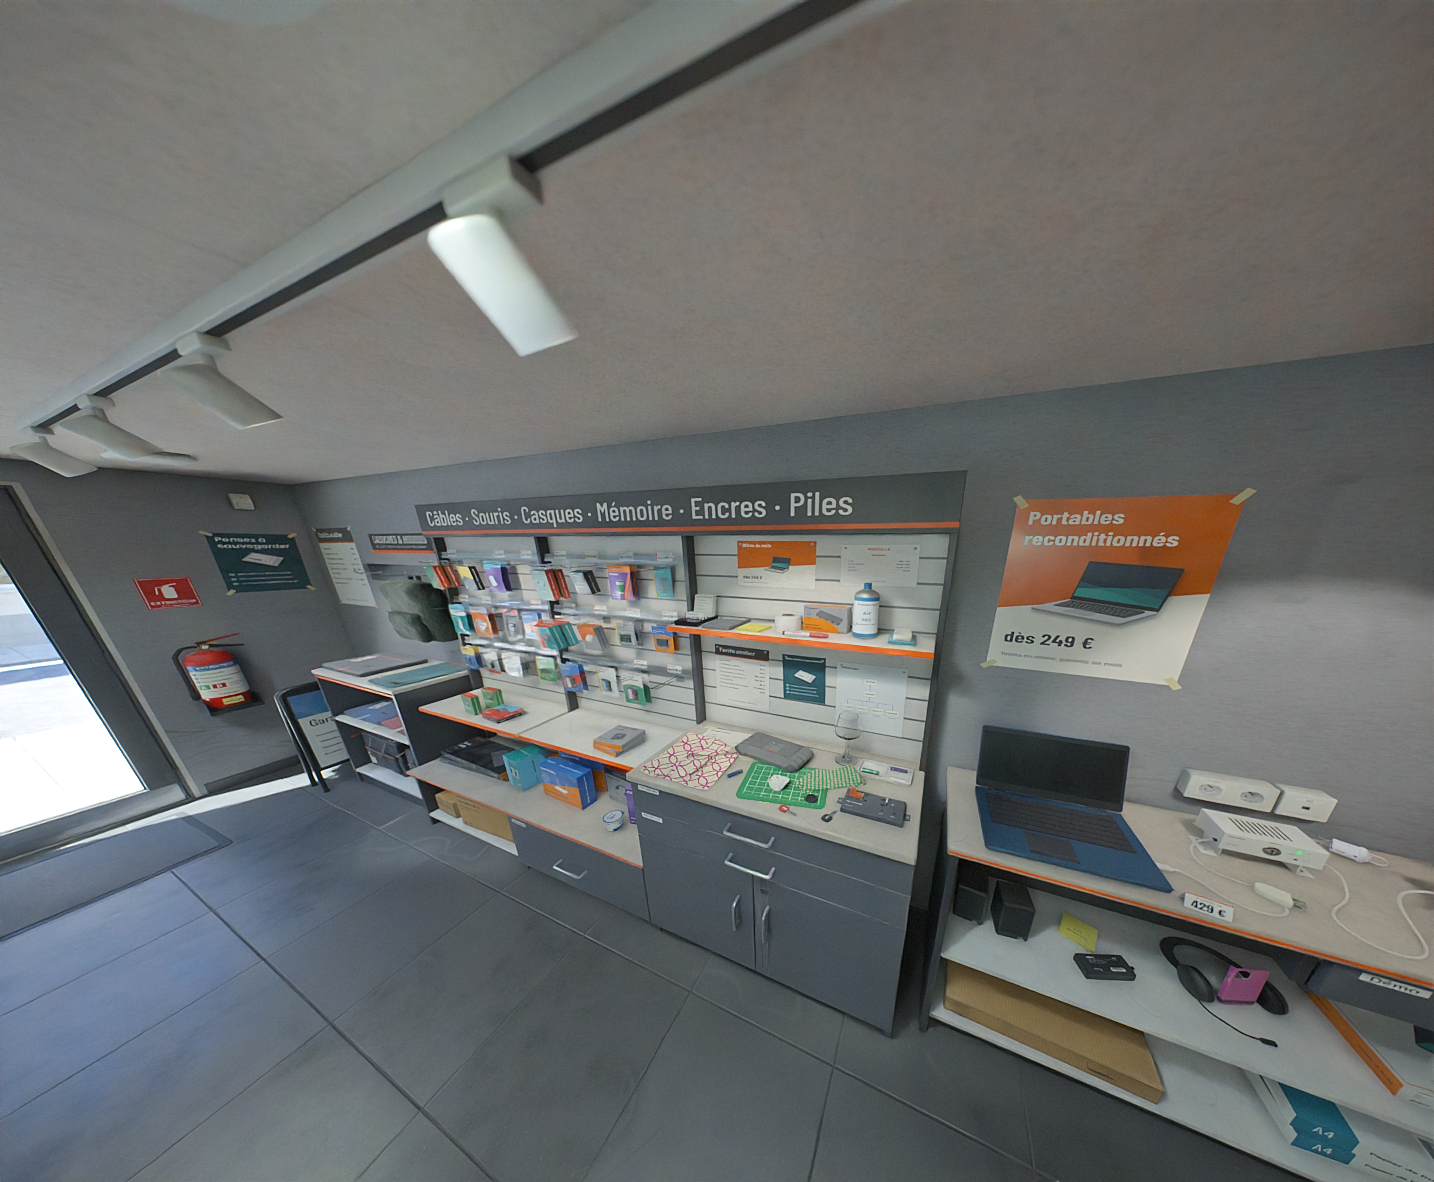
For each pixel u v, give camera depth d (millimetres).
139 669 1833
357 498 1958
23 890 1476
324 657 2387
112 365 693
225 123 305
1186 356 675
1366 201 371
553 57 263
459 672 1916
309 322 580
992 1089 948
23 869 1571
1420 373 641
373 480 1859
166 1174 816
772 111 296
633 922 1364
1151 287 495
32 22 247
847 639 999
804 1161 836
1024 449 870
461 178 324
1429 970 596
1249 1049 782
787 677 1250
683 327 590
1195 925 1004
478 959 1241
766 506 1040
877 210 383
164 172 346
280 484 2151
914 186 357
